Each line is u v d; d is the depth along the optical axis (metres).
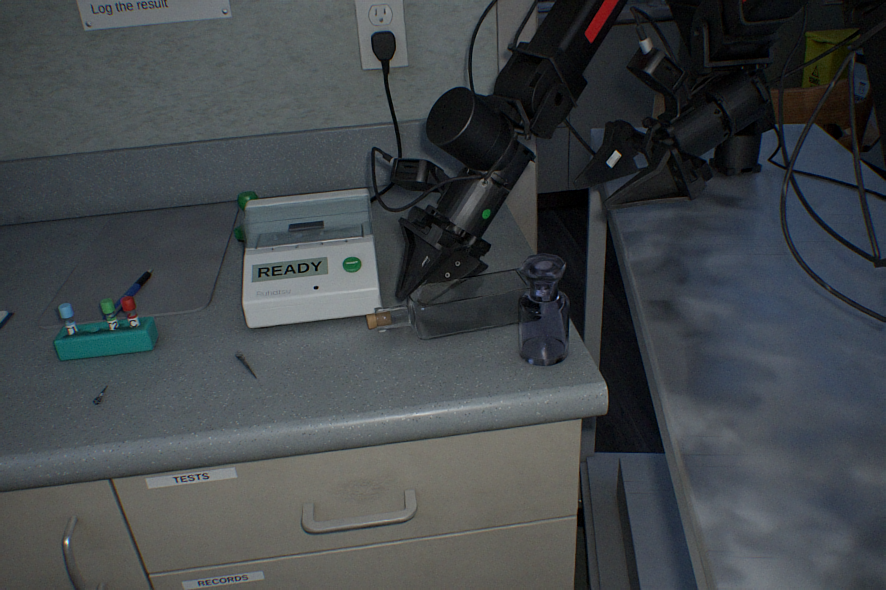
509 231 0.996
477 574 0.807
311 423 0.658
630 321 2.471
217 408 0.683
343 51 1.094
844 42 0.727
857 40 0.516
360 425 0.661
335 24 1.074
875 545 0.449
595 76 3.048
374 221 1.055
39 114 1.079
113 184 1.124
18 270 0.983
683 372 0.622
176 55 1.065
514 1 1.077
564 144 3.174
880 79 0.500
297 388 0.704
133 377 0.737
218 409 0.682
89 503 0.691
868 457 0.517
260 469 0.698
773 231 0.856
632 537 1.247
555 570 0.820
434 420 0.667
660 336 0.673
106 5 1.018
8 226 1.130
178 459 0.650
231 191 1.154
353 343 0.769
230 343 0.784
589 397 0.679
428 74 1.126
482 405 0.670
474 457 0.724
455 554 0.787
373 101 1.135
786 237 0.581
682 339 0.667
